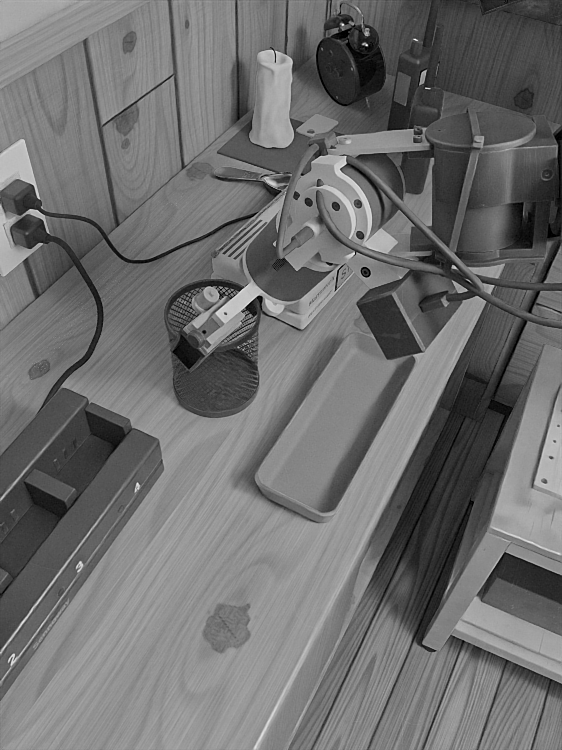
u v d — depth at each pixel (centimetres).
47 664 48.7
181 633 50.5
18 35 54.9
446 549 138.4
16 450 52.9
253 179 84.6
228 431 62.3
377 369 67.3
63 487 51.6
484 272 77.6
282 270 47.3
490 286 76.3
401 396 65.7
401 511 133.4
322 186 41.1
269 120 88.4
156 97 77.9
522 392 116.9
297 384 66.1
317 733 115.6
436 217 42.8
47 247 71.3
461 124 41.0
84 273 65.5
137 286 74.0
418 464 140.5
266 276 48.5
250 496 58.1
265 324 71.1
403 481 137.8
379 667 123.0
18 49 54.9
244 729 46.5
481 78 105.6
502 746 115.1
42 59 57.6
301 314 68.8
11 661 46.0
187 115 85.1
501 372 145.3
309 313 69.8
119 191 78.7
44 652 49.2
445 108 100.9
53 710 46.7
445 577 134.5
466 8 99.6
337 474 59.5
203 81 85.3
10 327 69.5
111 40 67.4
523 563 110.0
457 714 118.3
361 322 71.8
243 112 97.7
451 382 143.2
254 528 56.2
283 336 70.1
